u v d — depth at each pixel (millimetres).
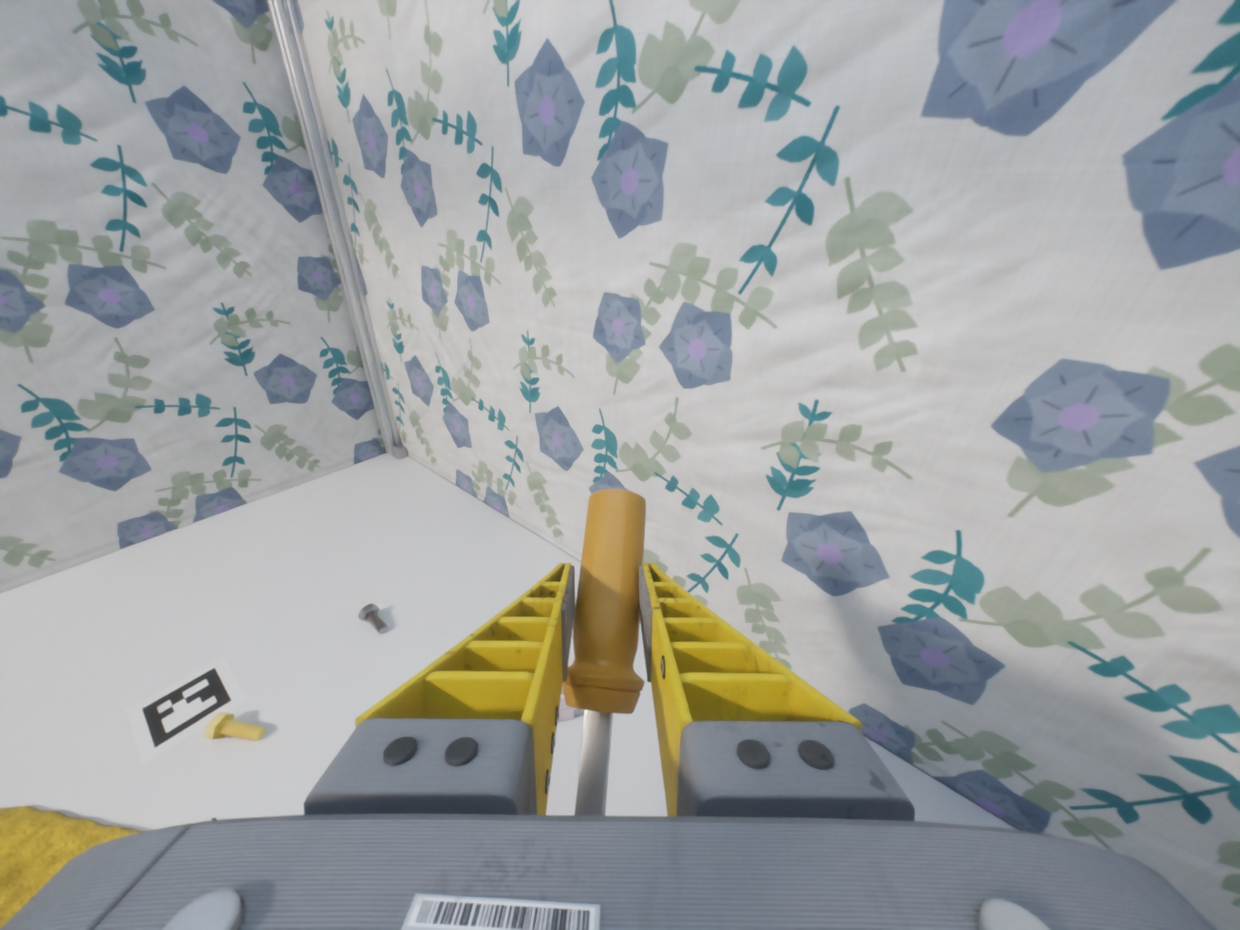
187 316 485
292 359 577
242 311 520
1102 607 218
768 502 318
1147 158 161
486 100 343
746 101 233
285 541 525
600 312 350
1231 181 152
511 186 360
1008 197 186
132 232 434
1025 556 231
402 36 375
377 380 659
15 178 373
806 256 243
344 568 488
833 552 300
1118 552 207
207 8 423
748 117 236
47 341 415
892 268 221
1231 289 160
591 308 355
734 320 283
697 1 231
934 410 232
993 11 170
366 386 664
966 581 253
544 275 374
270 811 289
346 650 396
